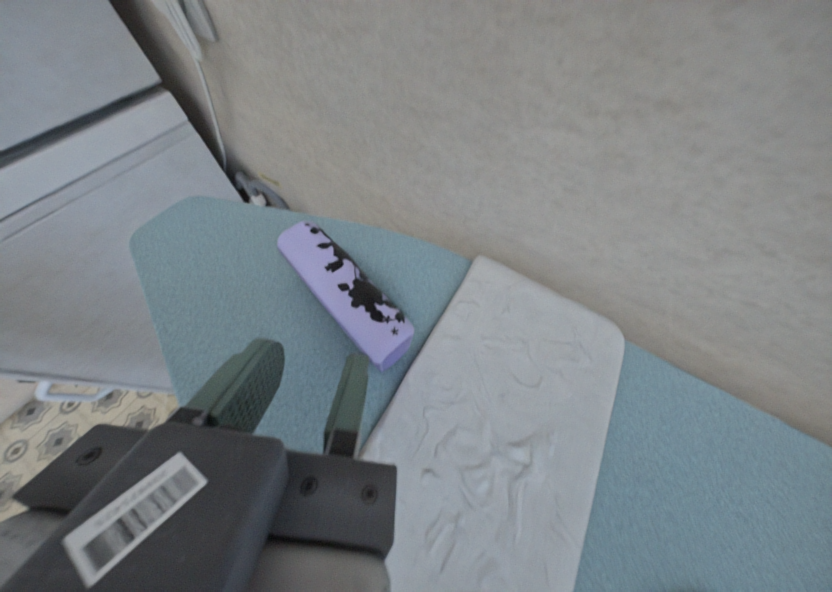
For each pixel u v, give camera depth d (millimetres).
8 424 957
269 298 285
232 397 96
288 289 291
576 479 219
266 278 296
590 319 286
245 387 104
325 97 320
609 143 203
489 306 289
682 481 224
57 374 496
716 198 194
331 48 268
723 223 203
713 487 223
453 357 261
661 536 206
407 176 346
